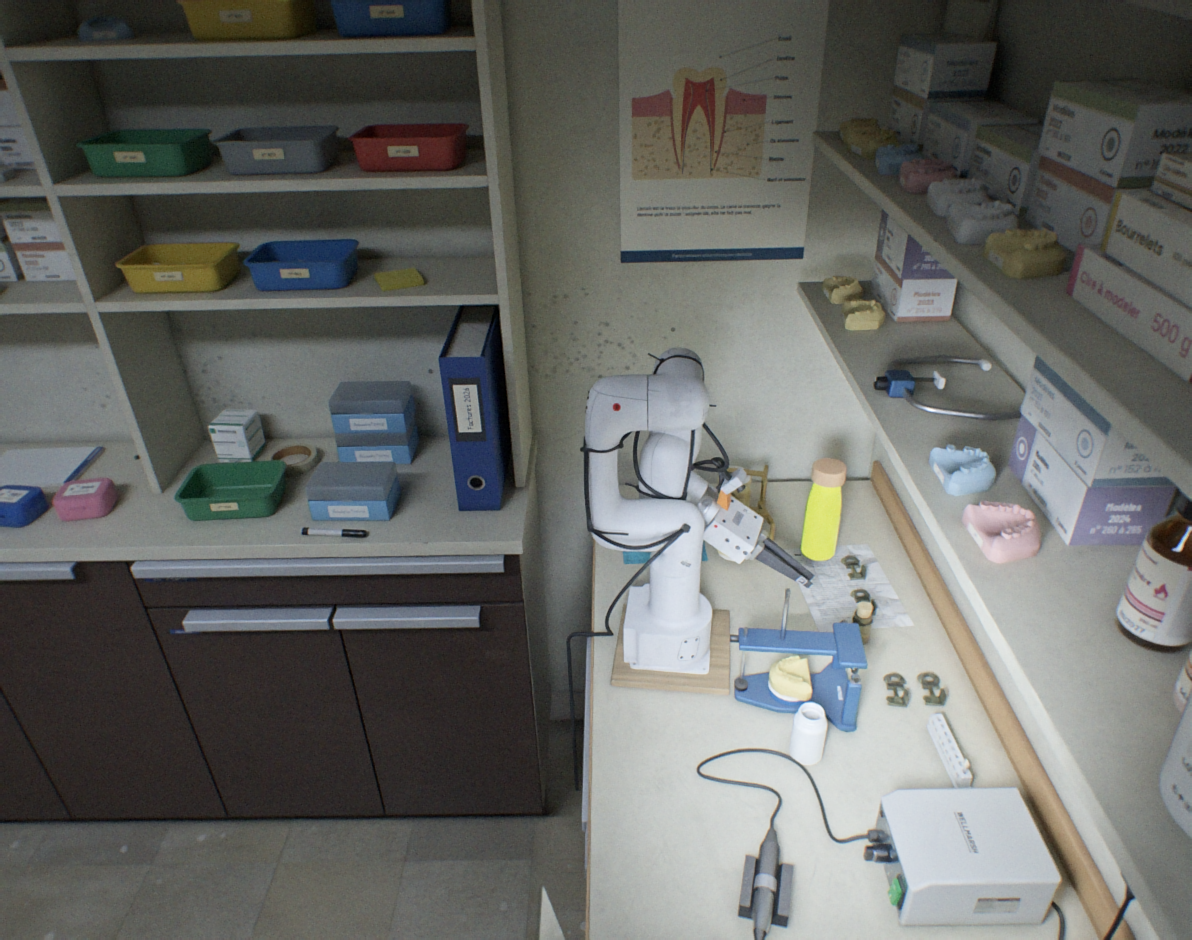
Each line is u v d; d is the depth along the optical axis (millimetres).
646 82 1504
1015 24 1200
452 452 1554
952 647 1422
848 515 1756
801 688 1283
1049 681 710
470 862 1980
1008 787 1075
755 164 1577
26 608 1647
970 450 977
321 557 1567
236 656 1712
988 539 851
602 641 1453
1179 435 536
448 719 1807
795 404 1840
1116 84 840
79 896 1928
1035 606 790
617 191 1604
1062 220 869
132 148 1386
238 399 1834
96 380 1811
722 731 1281
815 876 1078
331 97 1519
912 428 1083
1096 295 705
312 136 1489
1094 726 668
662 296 1712
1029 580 822
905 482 999
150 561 1567
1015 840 1010
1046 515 910
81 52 1282
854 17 1452
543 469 1926
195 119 1538
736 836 1129
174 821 2091
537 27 1460
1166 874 562
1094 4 1005
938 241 891
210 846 2030
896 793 1072
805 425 1867
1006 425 1084
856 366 1244
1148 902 552
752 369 1796
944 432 1072
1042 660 730
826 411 1849
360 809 1964
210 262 1490
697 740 1267
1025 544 844
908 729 1276
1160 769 632
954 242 887
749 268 1682
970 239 876
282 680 1747
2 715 1803
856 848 1110
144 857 2009
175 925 1866
